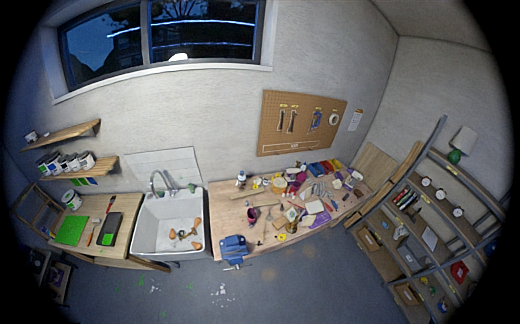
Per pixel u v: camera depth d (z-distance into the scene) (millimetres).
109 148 608
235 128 880
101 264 543
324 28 591
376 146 1370
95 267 561
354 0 449
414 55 608
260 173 1239
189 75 589
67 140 397
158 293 692
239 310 732
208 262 1129
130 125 604
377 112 1282
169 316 531
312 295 850
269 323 628
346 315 579
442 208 412
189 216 1094
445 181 517
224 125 840
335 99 956
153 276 825
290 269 1127
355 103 1086
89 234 429
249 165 1130
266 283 994
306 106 918
